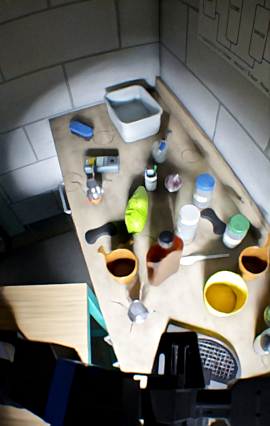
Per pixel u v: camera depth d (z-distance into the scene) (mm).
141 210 807
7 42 804
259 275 689
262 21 472
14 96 989
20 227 1622
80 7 796
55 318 741
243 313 693
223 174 879
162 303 723
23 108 1049
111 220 860
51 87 1022
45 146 1250
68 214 1724
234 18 549
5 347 628
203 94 859
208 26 662
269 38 479
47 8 761
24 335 716
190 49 813
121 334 686
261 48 517
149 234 829
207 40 698
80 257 1785
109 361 1449
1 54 831
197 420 234
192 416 210
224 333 671
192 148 997
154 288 745
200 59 784
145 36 971
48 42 865
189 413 210
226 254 778
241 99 675
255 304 703
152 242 815
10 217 1519
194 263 775
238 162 808
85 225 855
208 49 719
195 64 826
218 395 217
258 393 199
